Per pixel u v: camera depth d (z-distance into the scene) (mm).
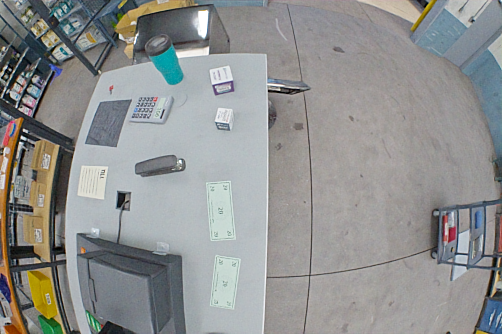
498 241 1010
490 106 1515
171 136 523
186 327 388
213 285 424
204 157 507
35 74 1589
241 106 545
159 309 288
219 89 529
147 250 434
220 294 417
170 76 522
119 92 572
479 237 728
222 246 451
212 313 403
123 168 500
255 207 476
